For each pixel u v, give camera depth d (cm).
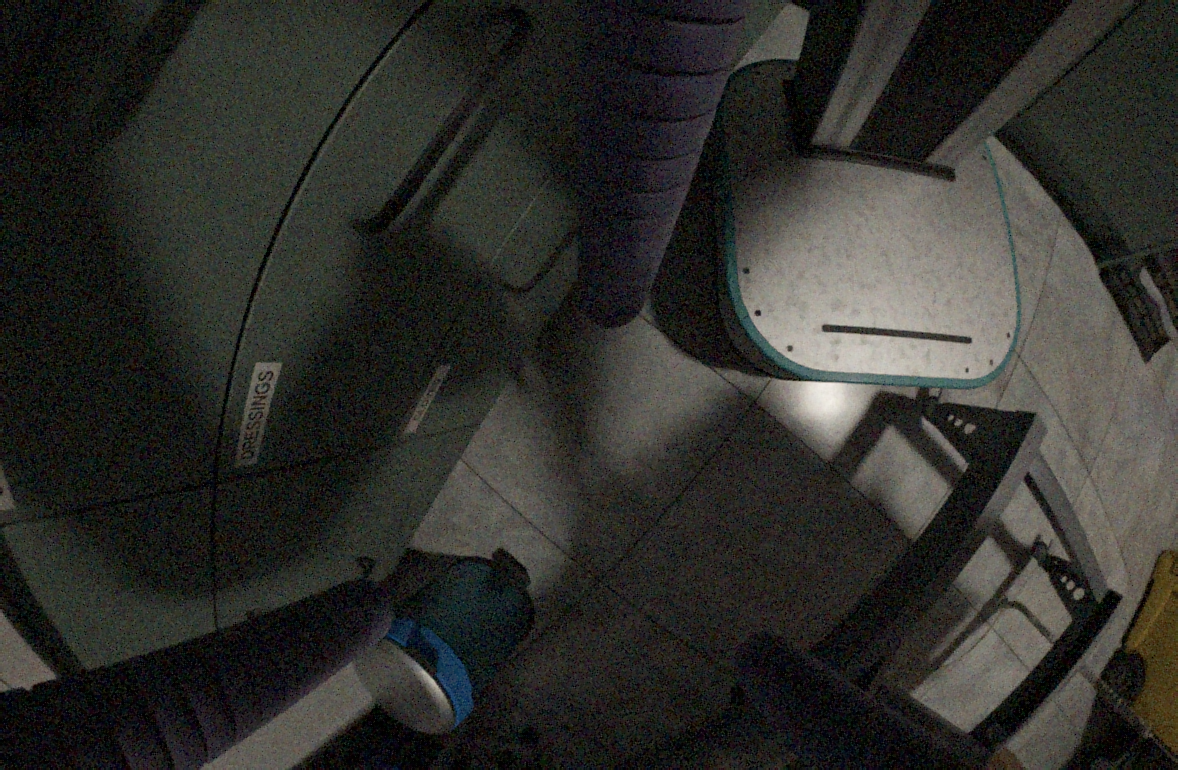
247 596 32.2
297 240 18.9
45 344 5.9
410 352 37.3
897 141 29.1
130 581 14.7
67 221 5.2
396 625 54.2
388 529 60.2
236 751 31.4
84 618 9.3
